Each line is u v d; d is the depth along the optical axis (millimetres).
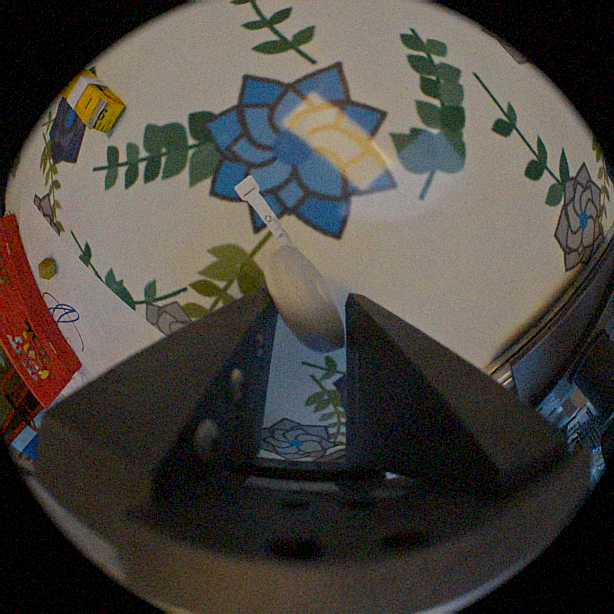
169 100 75
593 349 93
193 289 134
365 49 61
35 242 112
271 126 87
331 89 76
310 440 215
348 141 90
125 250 121
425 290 127
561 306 114
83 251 121
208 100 78
